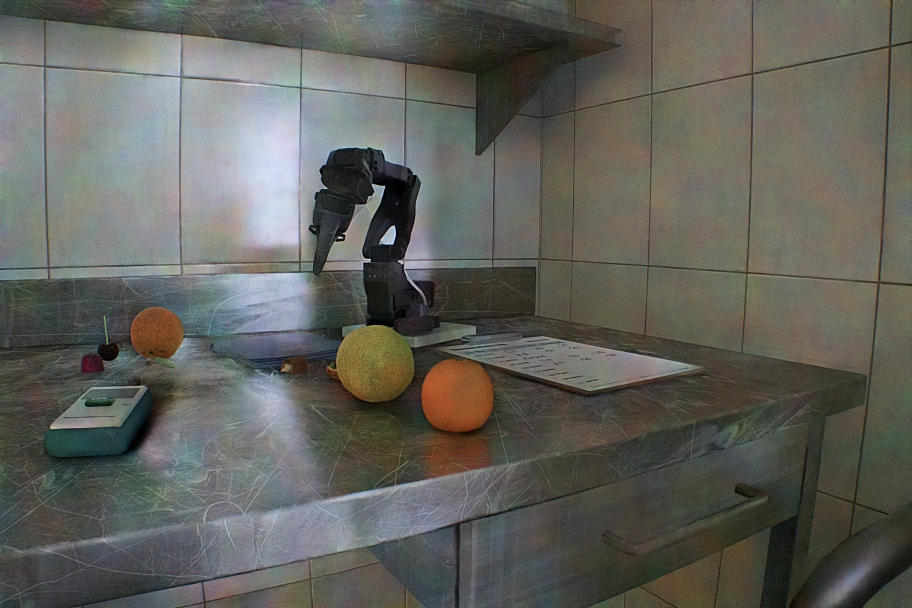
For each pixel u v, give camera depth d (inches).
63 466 16.12
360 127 43.64
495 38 38.41
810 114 31.91
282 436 19.63
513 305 50.54
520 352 33.89
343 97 42.75
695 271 39.37
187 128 37.74
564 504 20.47
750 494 24.93
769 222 34.59
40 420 20.11
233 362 30.93
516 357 32.47
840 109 30.45
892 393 28.98
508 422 21.62
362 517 15.46
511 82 43.86
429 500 16.42
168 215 37.75
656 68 40.89
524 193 51.43
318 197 29.88
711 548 25.27
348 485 15.85
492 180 49.72
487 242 50.08
